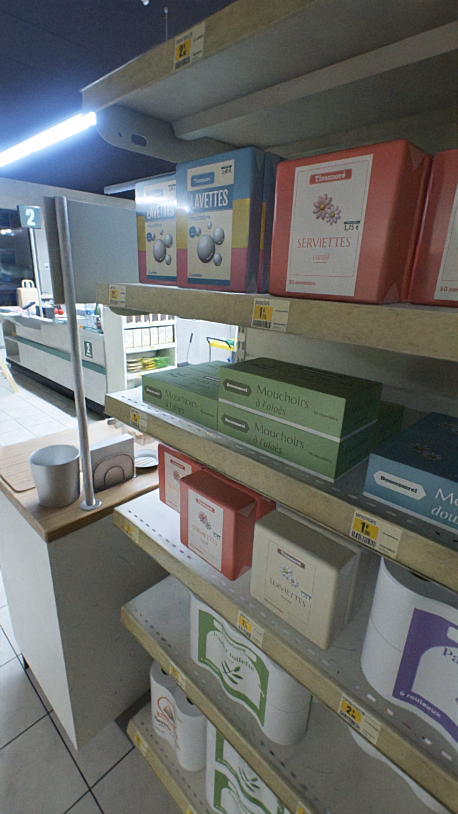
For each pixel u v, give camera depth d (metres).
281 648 0.634
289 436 0.569
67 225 0.787
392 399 0.879
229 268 0.581
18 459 1.228
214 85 0.639
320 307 0.451
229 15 0.449
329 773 0.733
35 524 0.945
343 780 0.724
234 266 0.573
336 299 0.475
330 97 0.612
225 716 0.819
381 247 0.423
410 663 0.515
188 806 1.047
